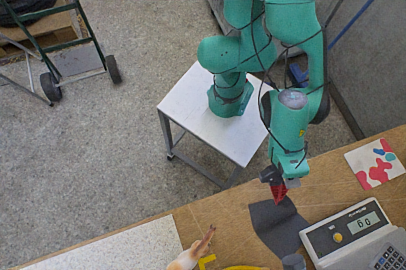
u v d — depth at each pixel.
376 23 1.551
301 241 0.877
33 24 2.062
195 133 1.160
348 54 1.822
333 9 1.708
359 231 0.852
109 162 1.866
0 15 1.904
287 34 0.625
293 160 0.686
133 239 0.861
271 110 0.701
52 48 1.798
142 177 1.839
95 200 1.776
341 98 2.011
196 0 2.388
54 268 0.825
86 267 0.829
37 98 1.871
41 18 2.084
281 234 0.882
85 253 0.842
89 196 1.783
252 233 0.883
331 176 0.957
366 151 0.990
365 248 0.805
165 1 2.372
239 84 0.990
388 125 1.691
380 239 0.815
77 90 2.045
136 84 2.080
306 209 0.915
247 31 0.799
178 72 2.129
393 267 0.776
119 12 2.313
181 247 0.858
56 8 1.554
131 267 0.833
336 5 1.677
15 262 1.635
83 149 1.890
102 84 2.069
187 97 1.217
